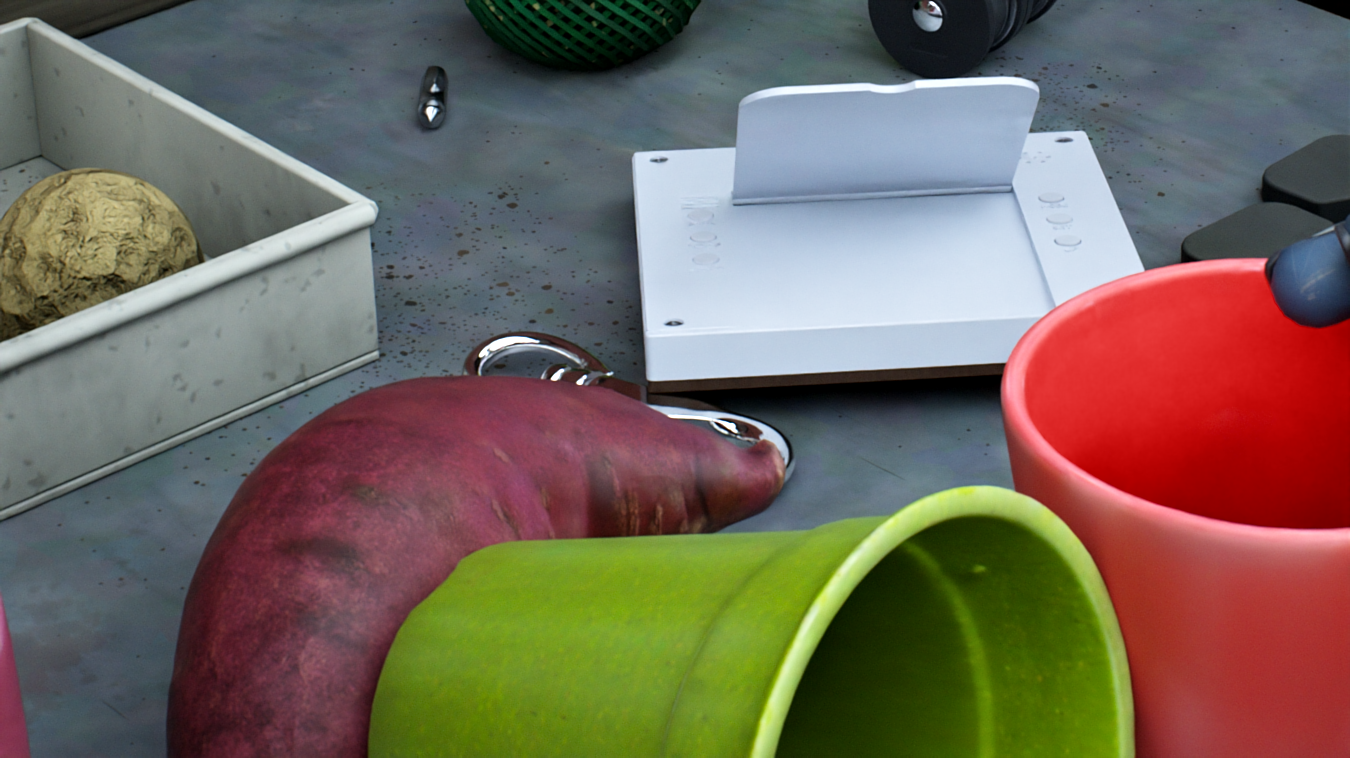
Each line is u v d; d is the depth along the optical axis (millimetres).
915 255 869
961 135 867
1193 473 715
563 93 1006
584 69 1017
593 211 937
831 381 827
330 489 664
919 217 894
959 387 849
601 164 963
